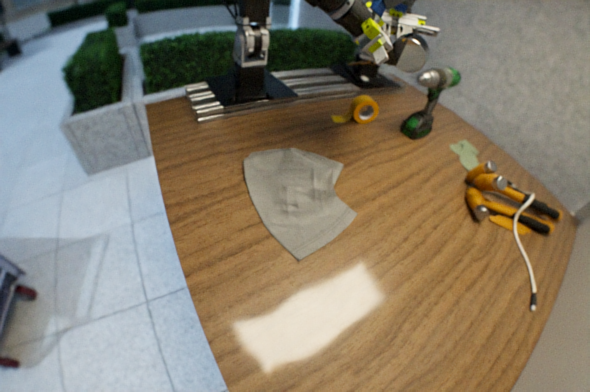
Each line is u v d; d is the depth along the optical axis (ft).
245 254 1.274
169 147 1.791
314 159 1.795
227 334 0.994
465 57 4.263
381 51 1.118
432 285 1.235
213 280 1.157
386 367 0.940
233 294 1.123
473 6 3.586
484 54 3.866
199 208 1.440
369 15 1.111
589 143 2.615
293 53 5.708
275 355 0.955
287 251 1.313
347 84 2.644
